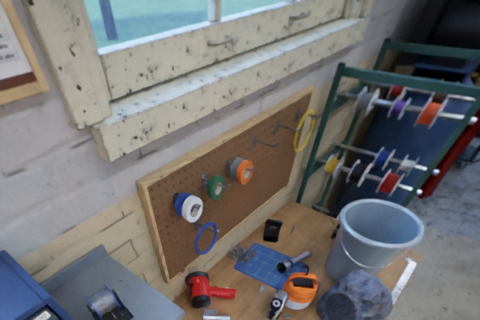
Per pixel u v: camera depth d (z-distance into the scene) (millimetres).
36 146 413
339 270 1004
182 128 611
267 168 985
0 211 424
